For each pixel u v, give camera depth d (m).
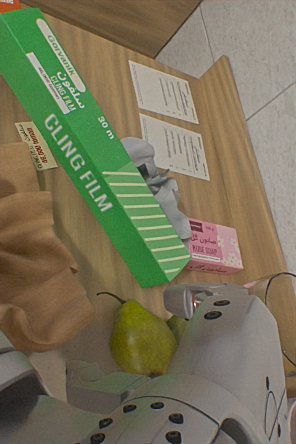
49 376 0.369
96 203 0.437
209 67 0.721
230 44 0.683
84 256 0.439
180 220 0.469
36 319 0.347
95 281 0.435
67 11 0.727
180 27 0.803
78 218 0.454
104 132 0.427
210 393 0.133
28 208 0.396
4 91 0.463
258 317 0.185
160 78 0.646
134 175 0.439
